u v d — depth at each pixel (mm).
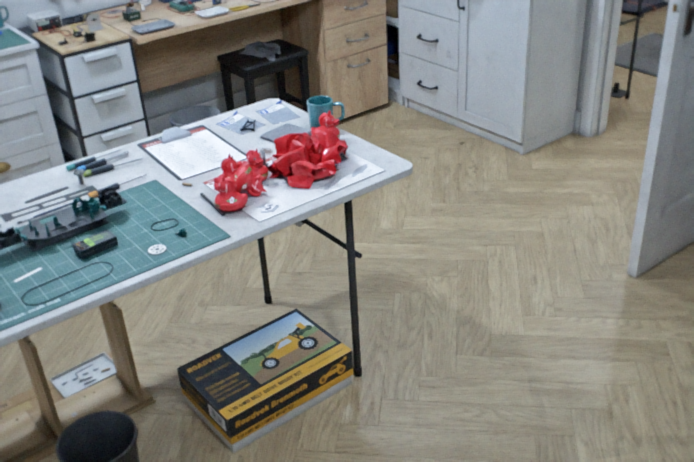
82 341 2855
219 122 2608
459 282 3047
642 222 2881
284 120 2595
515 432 2371
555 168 3812
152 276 1853
